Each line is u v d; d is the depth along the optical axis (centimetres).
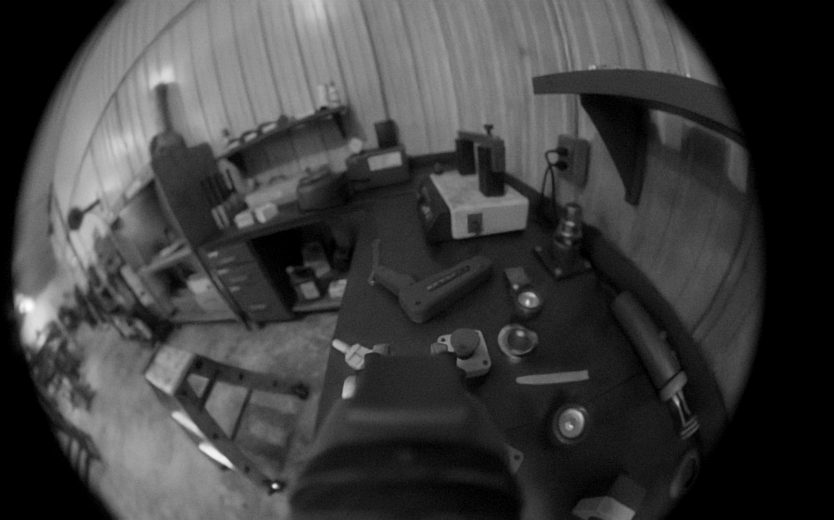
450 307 42.7
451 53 107.6
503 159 47.7
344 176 113.0
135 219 120.3
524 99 59.2
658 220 22.1
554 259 44.0
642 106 14.8
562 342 29.7
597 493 7.8
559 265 42.7
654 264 24.3
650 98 7.0
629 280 29.6
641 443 10.1
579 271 39.6
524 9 31.1
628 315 23.9
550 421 18.5
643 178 23.8
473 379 28.4
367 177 118.5
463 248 58.1
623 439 12.6
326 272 189.3
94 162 103.5
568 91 18.9
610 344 25.3
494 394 26.9
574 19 18.6
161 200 147.6
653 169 19.6
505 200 53.8
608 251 35.9
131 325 161.9
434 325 40.0
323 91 115.9
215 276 154.7
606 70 10.7
